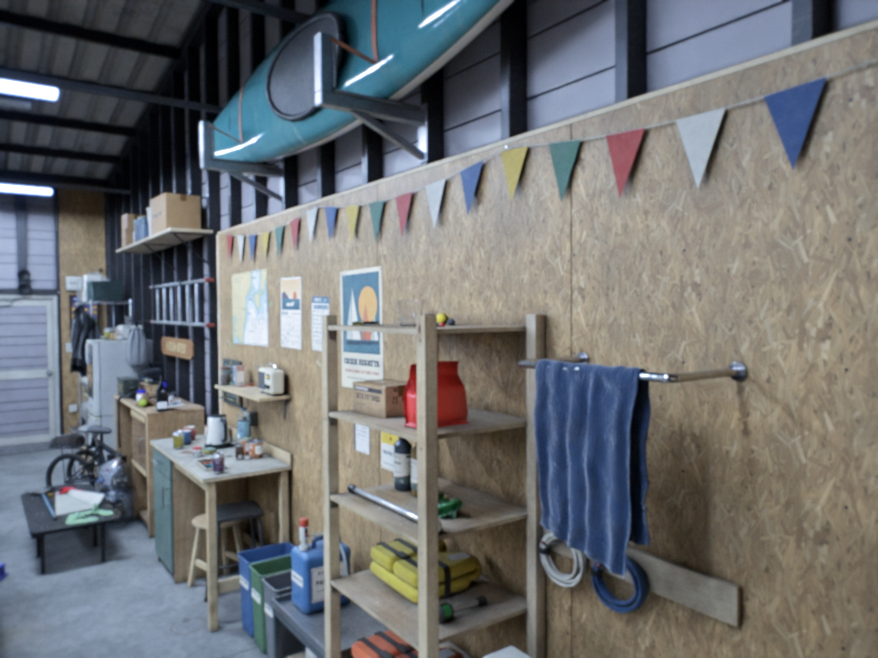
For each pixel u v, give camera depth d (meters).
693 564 1.745
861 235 1.398
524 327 2.178
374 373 3.113
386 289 3.010
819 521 1.481
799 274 1.504
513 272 2.300
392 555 2.398
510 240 2.309
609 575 1.979
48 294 8.936
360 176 3.391
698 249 1.712
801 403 1.507
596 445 1.635
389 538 3.039
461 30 2.161
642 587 1.822
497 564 2.408
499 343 2.370
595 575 1.948
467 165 2.499
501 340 2.361
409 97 3.022
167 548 4.420
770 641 1.579
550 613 2.189
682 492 1.767
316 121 3.024
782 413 1.543
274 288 4.127
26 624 3.805
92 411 6.780
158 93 6.520
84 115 7.077
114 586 4.321
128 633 3.692
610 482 1.606
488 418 2.262
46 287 9.007
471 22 2.119
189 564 4.399
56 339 9.018
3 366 8.717
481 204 2.436
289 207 4.014
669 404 1.794
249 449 4.121
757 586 1.603
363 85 2.659
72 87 4.225
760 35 1.666
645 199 1.843
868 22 1.378
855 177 1.405
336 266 3.417
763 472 1.584
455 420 2.130
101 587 4.306
